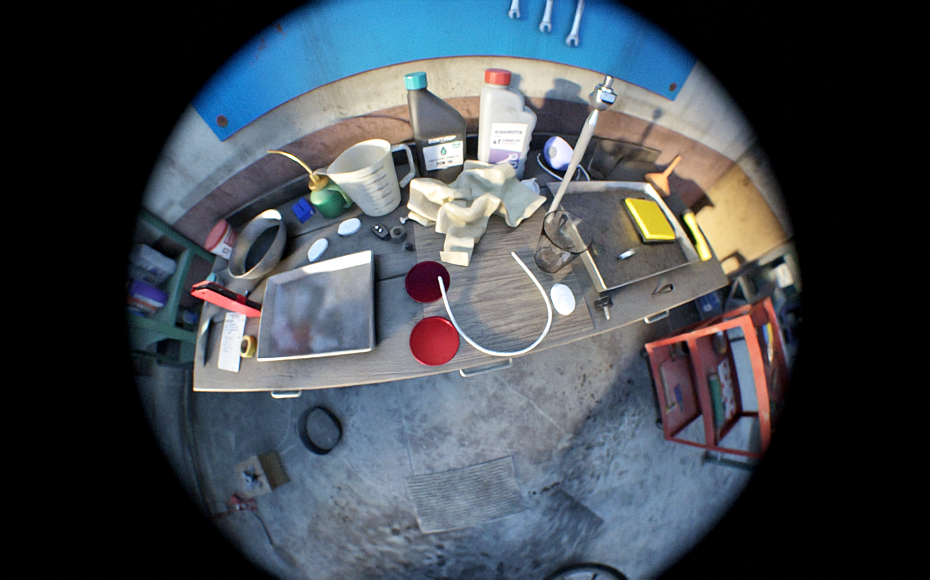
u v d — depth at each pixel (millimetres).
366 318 349
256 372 312
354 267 385
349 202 408
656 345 930
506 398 1059
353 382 314
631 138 472
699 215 812
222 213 406
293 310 356
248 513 671
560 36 211
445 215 379
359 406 1044
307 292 369
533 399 1051
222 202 375
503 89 255
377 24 168
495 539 758
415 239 403
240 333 338
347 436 980
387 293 367
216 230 358
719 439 474
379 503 841
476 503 849
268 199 434
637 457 874
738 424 795
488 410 1039
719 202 644
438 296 355
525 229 409
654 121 390
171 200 249
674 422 836
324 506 801
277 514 722
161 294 305
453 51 248
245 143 278
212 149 234
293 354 326
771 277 629
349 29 161
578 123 442
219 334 339
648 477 809
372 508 826
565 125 452
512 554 708
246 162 321
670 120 369
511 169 384
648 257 387
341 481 877
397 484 891
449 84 329
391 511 825
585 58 250
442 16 177
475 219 378
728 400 574
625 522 709
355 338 337
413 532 777
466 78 319
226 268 407
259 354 300
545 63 285
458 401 1059
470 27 203
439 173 428
